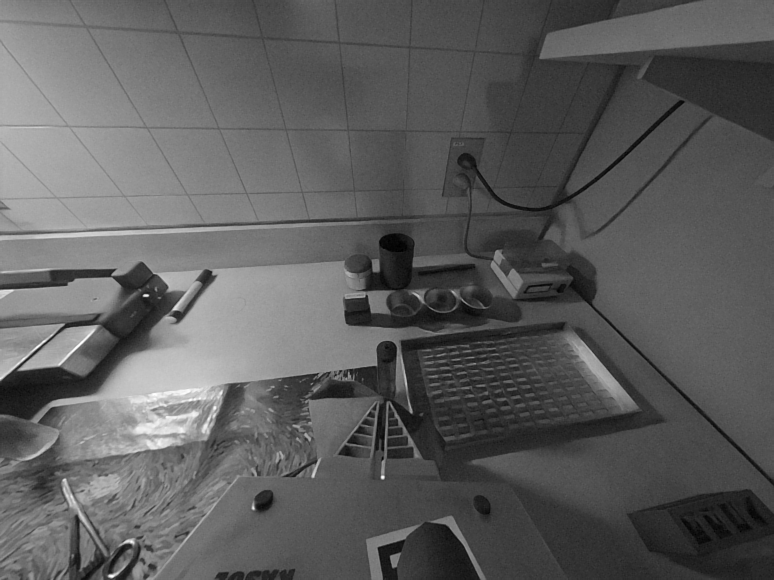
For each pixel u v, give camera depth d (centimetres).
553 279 46.3
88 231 45.9
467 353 39.4
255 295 48.0
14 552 21.8
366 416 15.0
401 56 35.3
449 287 51.9
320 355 38.3
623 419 32.6
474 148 45.9
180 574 5.8
